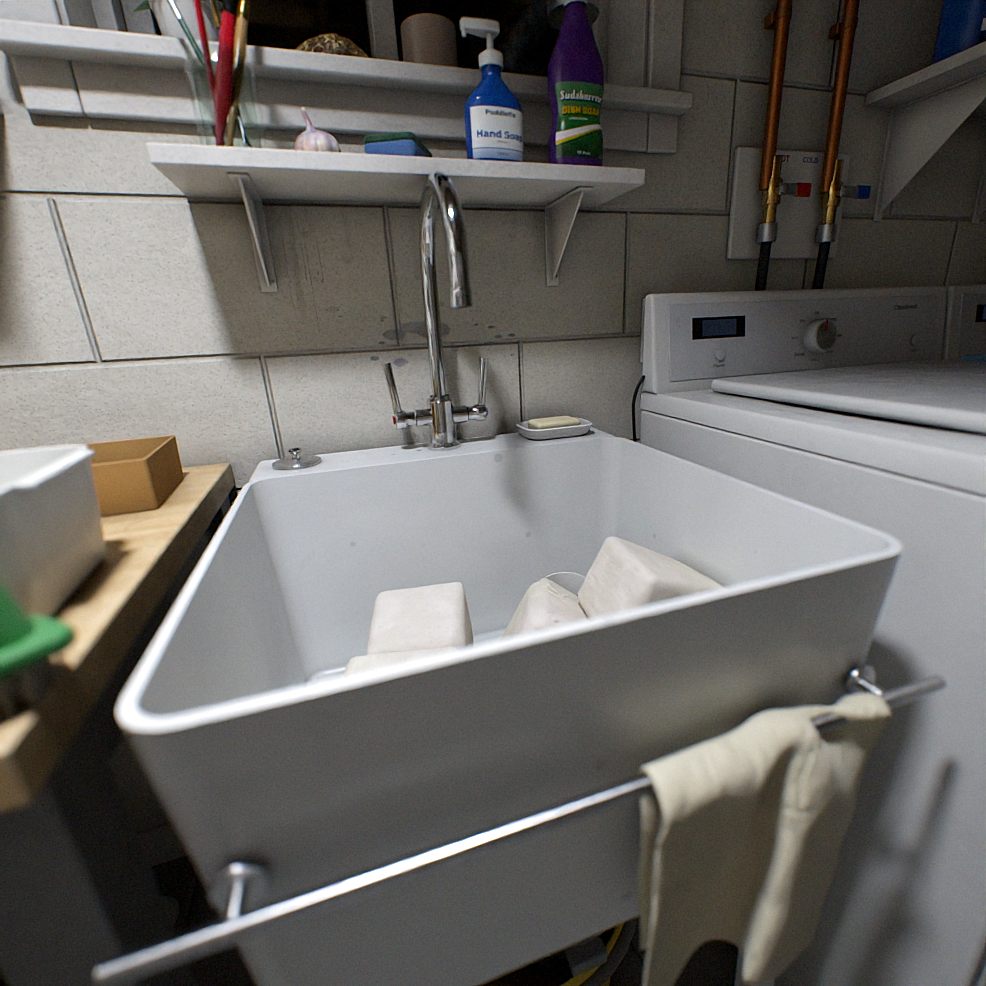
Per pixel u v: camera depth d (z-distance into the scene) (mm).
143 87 619
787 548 526
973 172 1078
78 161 629
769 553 549
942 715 486
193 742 261
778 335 915
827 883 431
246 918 274
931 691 420
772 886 392
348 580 755
